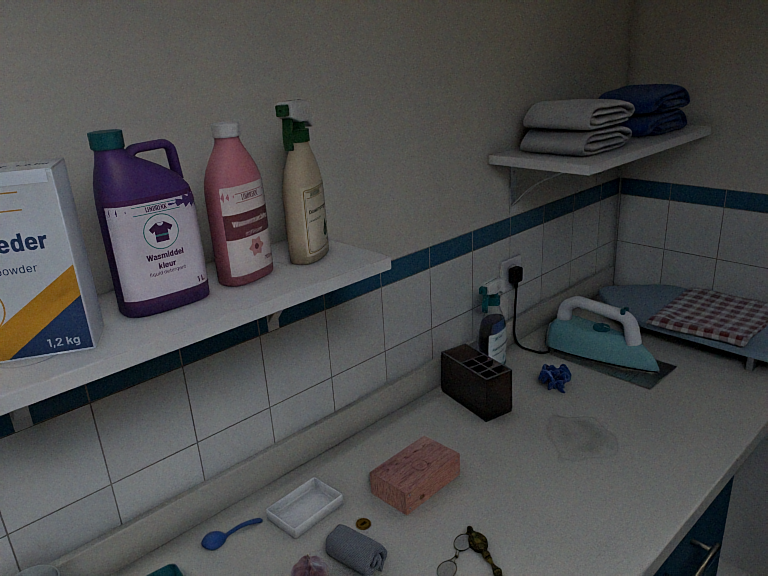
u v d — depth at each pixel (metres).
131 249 0.787
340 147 1.157
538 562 0.989
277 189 1.084
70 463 0.941
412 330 1.414
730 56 1.611
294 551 1.040
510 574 0.970
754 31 1.557
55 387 0.684
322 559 0.982
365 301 1.291
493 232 1.540
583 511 1.088
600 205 1.879
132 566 1.030
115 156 0.760
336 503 1.123
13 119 0.790
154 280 0.813
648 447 1.242
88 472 0.964
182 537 1.085
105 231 0.784
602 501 1.108
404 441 1.308
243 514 1.130
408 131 1.266
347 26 1.106
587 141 1.360
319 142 1.122
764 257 1.687
